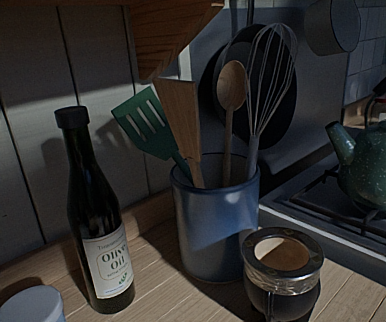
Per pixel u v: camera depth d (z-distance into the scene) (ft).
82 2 1.239
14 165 1.336
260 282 1.064
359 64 3.402
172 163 1.947
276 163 2.771
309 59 2.713
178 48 1.384
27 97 1.304
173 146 1.484
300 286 1.025
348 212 1.759
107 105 1.556
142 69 1.592
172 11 1.294
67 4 1.266
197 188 1.255
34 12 1.245
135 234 1.818
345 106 3.446
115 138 1.632
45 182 1.443
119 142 1.654
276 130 2.194
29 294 1.108
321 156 3.367
